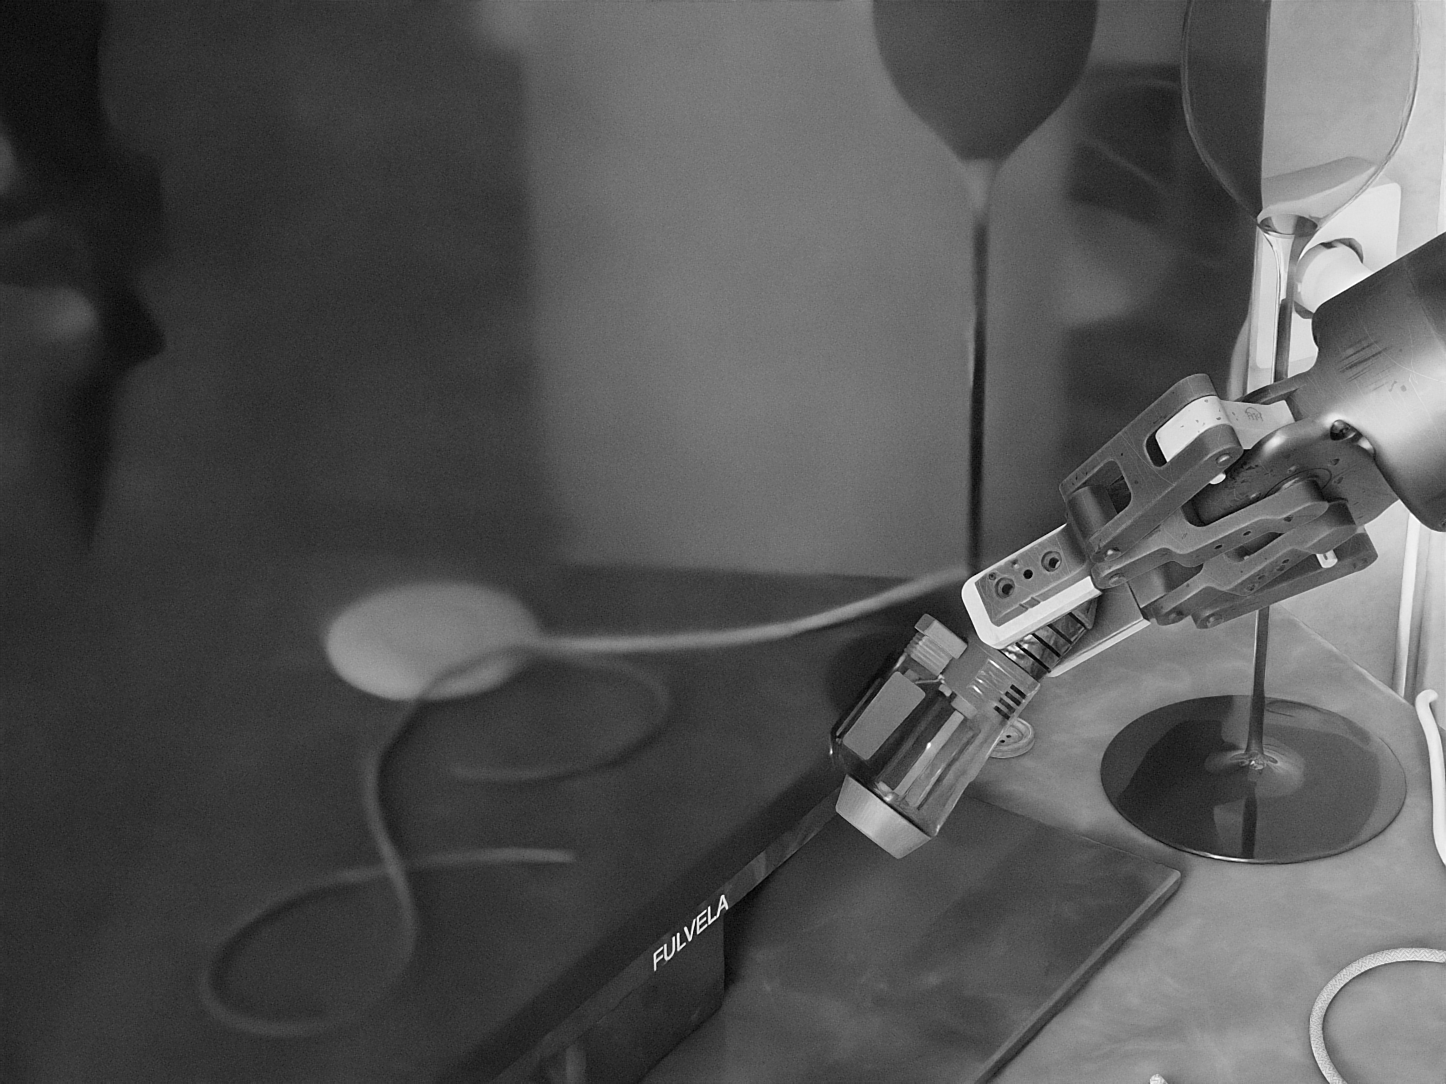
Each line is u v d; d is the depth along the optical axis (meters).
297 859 1.101
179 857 1.051
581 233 1.139
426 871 1.163
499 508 1.142
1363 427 0.983
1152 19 1.440
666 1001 1.359
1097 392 1.491
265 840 1.084
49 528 0.963
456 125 1.068
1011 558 1.029
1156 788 1.549
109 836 1.021
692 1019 1.380
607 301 1.162
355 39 1.017
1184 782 1.554
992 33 1.331
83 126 0.932
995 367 1.406
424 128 1.055
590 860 1.248
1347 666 1.640
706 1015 1.388
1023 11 1.346
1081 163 1.421
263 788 1.076
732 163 1.203
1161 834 1.519
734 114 1.196
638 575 1.224
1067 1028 1.406
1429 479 0.985
